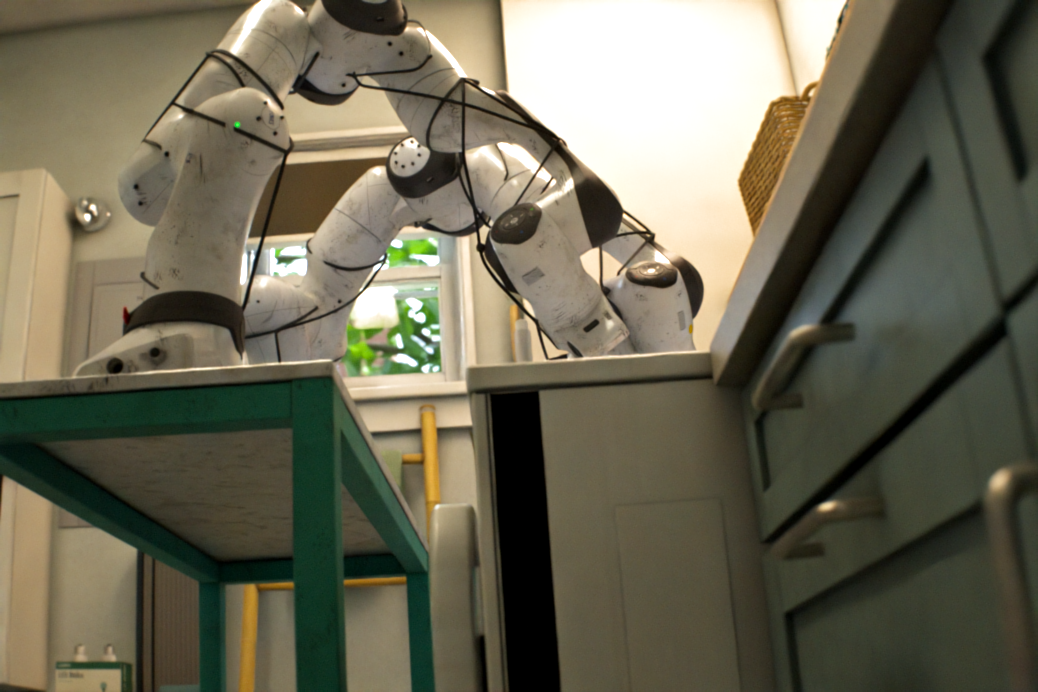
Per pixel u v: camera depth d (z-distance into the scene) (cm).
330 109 289.1
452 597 96.4
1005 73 41.6
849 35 52.7
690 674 87.6
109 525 134.1
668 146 274.0
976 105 43.3
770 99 278.9
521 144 147.1
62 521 250.2
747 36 285.9
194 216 118.3
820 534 71.4
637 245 160.1
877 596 62.1
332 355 181.1
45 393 97.2
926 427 51.7
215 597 177.7
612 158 272.8
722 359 91.3
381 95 290.4
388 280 280.7
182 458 119.5
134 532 140.1
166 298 114.9
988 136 42.4
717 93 279.5
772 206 71.2
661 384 96.5
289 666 239.1
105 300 269.0
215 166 118.6
